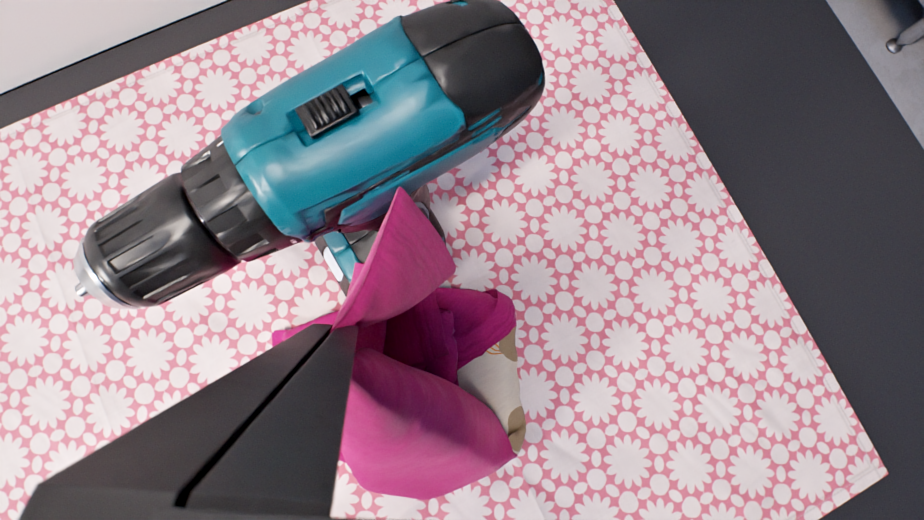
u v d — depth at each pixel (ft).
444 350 1.051
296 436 0.269
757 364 1.180
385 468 0.884
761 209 1.254
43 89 1.220
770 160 1.279
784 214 1.254
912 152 1.305
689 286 1.206
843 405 1.172
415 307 1.084
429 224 0.653
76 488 0.206
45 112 1.207
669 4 1.347
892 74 4.147
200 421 0.276
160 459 0.233
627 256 1.212
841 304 1.219
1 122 1.200
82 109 1.212
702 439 1.142
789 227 1.249
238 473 0.227
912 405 1.182
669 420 1.147
